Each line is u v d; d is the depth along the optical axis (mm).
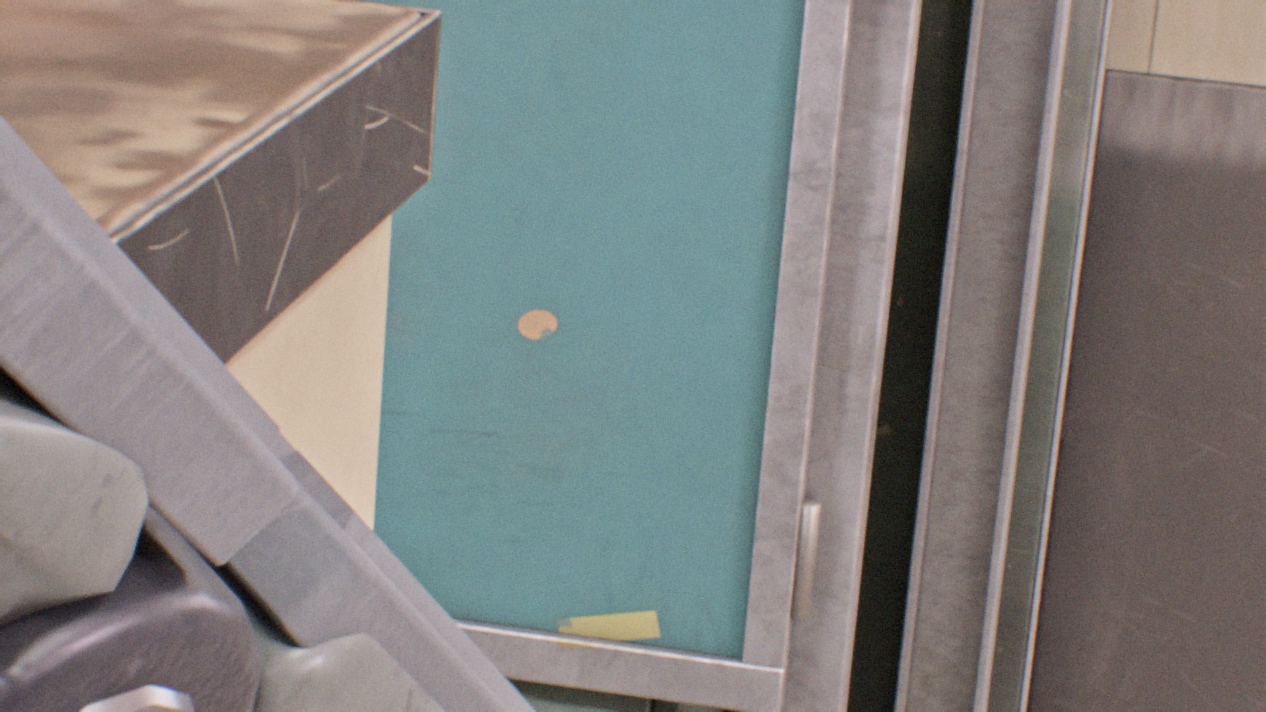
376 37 530
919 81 2066
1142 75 2211
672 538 1866
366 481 573
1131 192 2233
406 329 1860
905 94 1791
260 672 100
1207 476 2278
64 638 92
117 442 88
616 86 1799
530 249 1834
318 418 532
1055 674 2338
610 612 1885
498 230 1834
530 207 1827
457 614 1902
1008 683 2165
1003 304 2028
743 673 1872
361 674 105
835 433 1849
